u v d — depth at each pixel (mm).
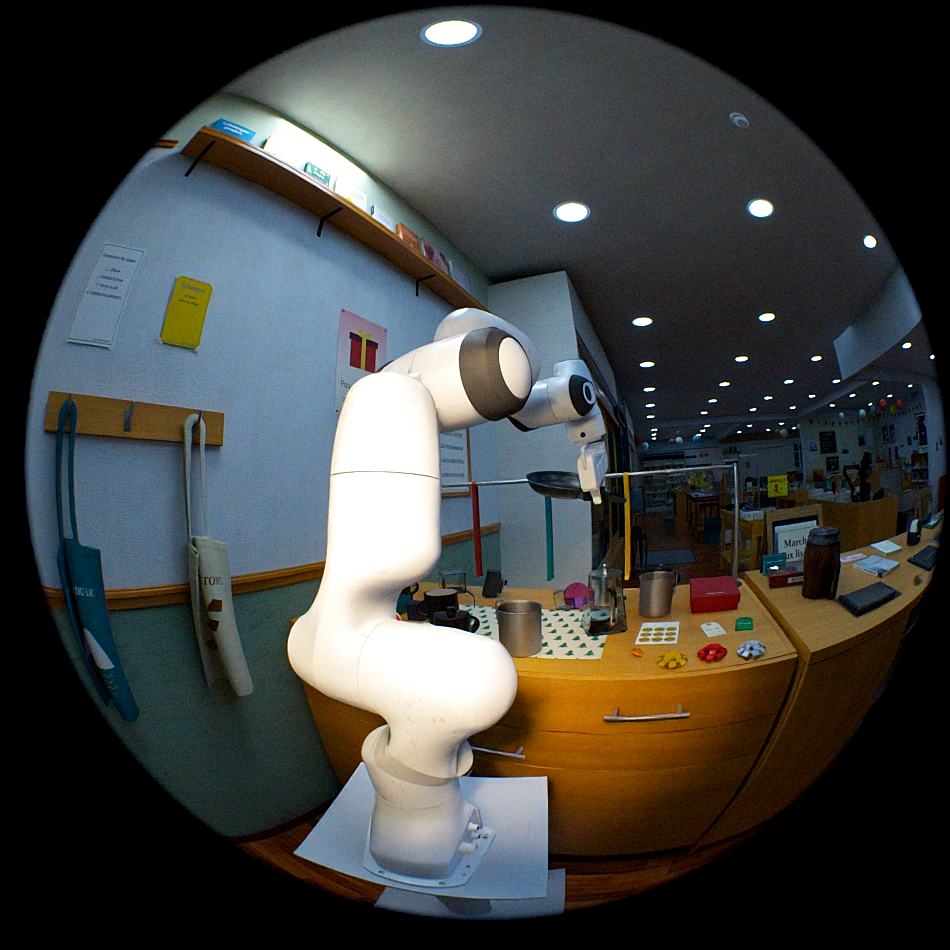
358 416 340
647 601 911
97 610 357
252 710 763
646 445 12498
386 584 327
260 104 616
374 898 255
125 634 449
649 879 279
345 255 1328
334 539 327
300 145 949
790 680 455
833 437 7470
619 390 5864
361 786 423
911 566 371
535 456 2508
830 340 3023
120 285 451
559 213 1900
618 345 4294
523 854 259
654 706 562
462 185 1633
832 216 971
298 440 1140
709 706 512
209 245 728
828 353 3470
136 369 576
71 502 341
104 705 214
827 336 2941
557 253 2386
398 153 1305
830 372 4269
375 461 326
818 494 3636
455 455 2087
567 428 868
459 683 273
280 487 1059
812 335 3060
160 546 638
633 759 558
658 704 559
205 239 706
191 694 584
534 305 2545
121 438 544
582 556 2354
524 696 670
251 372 960
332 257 1259
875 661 275
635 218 1863
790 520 2031
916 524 481
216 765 521
